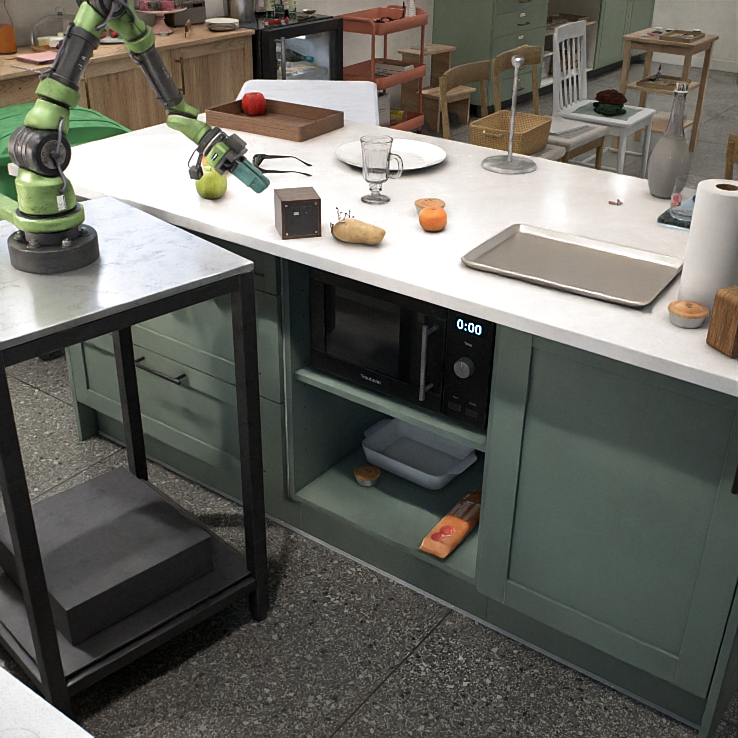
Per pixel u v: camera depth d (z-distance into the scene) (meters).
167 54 4.285
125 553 2.120
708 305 1.717
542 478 1.945
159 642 2.066
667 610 1.883
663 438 1.741
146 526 2.206
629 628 1.958
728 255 1.670
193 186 2.340
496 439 1.969
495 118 4.452
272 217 2.149
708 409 1.665
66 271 1.806
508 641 2.246
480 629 2.280
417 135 2.807
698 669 1.882
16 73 3.685
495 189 2.360
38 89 1.735
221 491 2.737
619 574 1.920
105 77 4.057
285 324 2.247
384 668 2.165
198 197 2.266
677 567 1.830
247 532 2.173
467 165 2.541
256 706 2.061
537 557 2.035
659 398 1.715
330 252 1.964
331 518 2.489
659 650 1.924
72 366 2.842
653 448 1.762
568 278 1.860
